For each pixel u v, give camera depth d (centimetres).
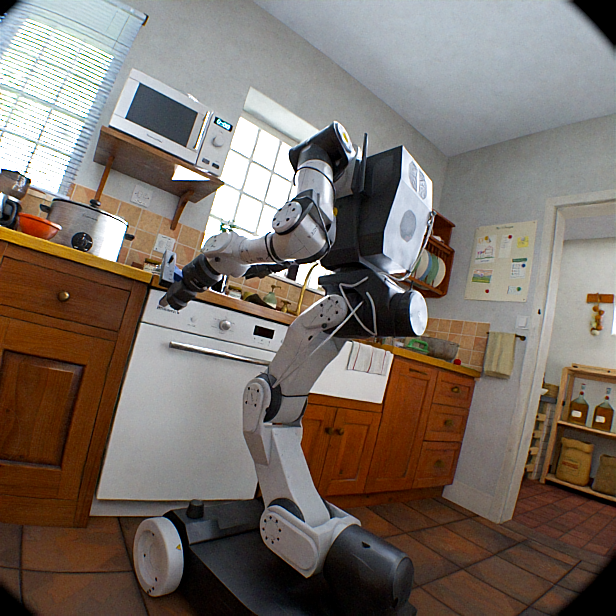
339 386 157.4
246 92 190.4
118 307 108.3
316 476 154.9
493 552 152.0
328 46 211.7
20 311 93.4
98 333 105.4
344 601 70.8
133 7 154.0
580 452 292.9
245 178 220.0
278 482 94.6
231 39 183.5
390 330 86.1
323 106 220.0
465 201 270.0
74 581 79.5
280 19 198.6
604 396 308.8
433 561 136.0
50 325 97.9
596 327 322.9
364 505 181.2
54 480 98.9
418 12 171.3
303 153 87.1
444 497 220.4
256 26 191.2
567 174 209.3
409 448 190.7
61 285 99.2
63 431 101.0
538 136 231.0
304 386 105.1
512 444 196.9
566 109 202.7
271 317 136.6
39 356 96.9
